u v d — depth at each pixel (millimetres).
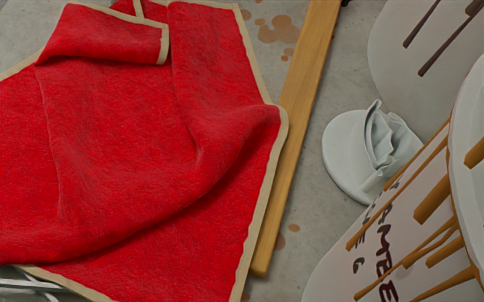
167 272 360
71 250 356
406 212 236
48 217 379
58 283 346
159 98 429
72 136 400
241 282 351
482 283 176
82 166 386
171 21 455
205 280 357
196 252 367
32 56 450
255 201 376
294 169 393
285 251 371
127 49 435
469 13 341
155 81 438
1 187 391
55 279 349
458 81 367
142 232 374
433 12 370
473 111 204
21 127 416
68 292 348
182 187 380
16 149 407
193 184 380
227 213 379
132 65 446
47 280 350
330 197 392
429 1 373
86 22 451
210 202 385
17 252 354
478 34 342
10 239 359
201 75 432
